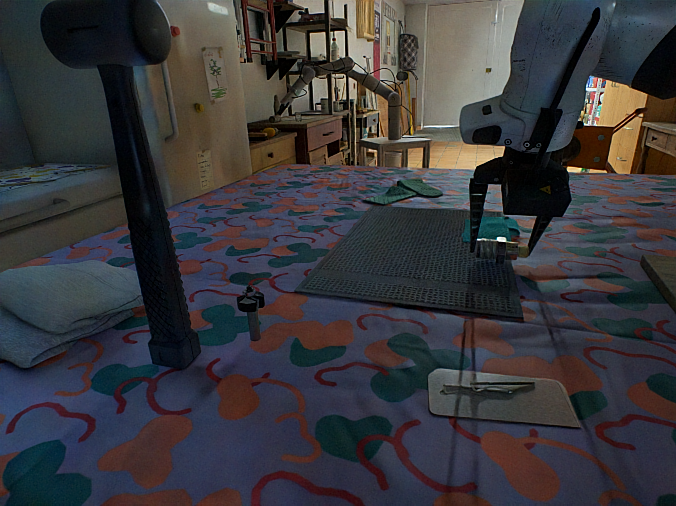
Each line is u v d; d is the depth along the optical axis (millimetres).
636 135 3112
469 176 1255
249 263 692
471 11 8214
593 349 442
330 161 3290
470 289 572
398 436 343
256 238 805
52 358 461
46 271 529
